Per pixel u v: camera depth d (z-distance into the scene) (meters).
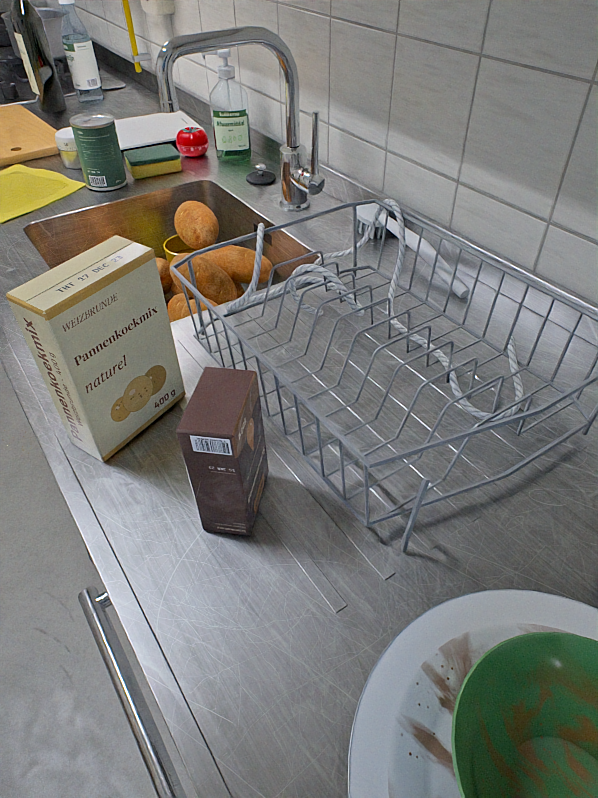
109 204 1.025
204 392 0.451
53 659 1.331
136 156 1.095
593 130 0.614
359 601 0.461
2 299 0.796
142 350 0.557
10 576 1.489
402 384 0.652
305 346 0.708
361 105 0.892
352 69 0.879
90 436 0.549
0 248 0.902
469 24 0.687
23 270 0.852
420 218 0.861
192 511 0.528
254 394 0.468
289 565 0.485
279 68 1.033
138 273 0.516
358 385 0.653
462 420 0.609
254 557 0.492
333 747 0.386
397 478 0.552
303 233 0.926
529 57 0.641
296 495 0.539
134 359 0.552
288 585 0.472
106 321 0.506
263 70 1.077
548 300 0.727
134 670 1.309
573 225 0.673
